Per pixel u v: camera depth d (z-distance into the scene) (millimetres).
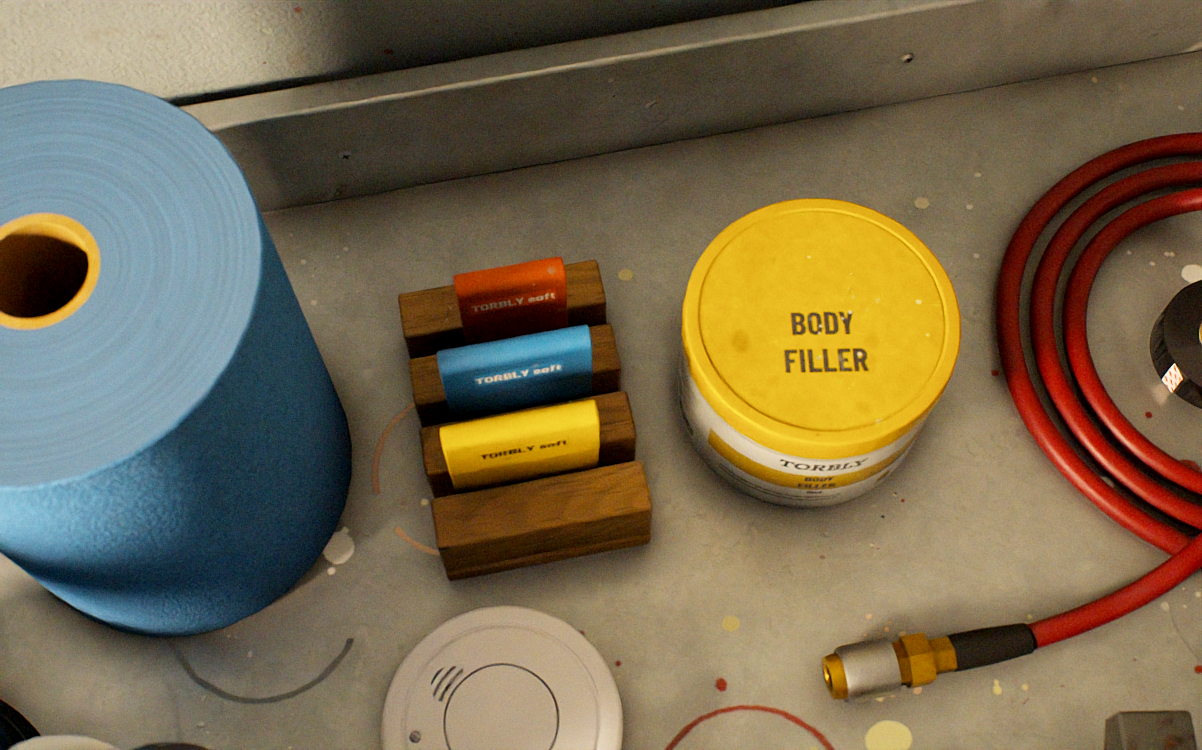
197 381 521
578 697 649
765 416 644
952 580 705
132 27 685
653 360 755
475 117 751
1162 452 718
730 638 695
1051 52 800
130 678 691
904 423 642
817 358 655
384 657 693
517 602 703
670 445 736
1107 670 685
